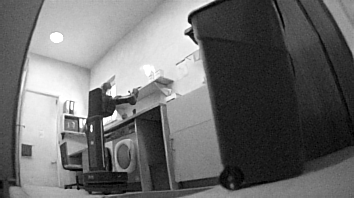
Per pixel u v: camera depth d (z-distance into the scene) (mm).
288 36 1886
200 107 1912
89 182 1966
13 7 853
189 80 2848
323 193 386
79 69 5053
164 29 3443
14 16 854
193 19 1405
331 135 1444
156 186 2125
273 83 1030
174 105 2137
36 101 5232
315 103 1605
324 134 1491
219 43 1260
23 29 894
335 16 708
